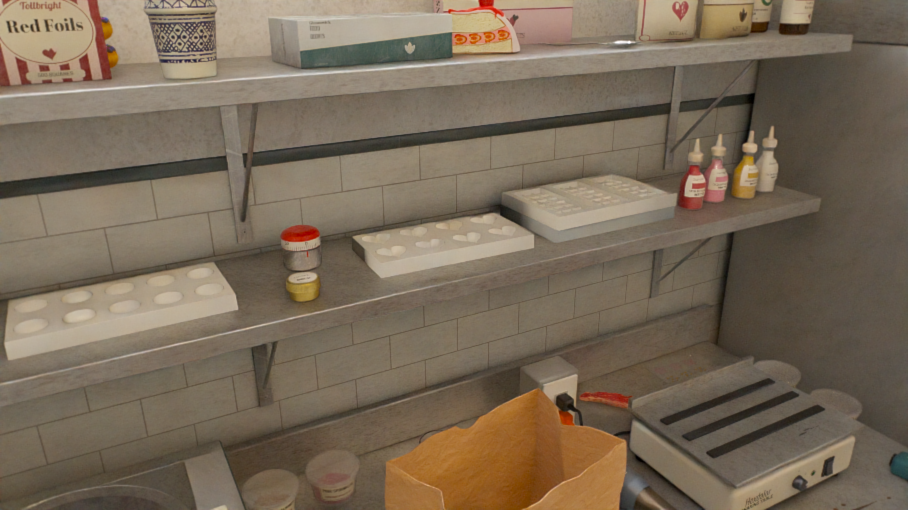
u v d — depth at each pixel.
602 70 1.049
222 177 1.099
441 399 1.437
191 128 1.053
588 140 1.427
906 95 1.298
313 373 1.296
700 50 1.130
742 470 1.158
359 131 1.183
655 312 1.703
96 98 0.742
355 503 1.257
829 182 1.466
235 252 1.149
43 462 1.111
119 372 0.849
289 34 0.900
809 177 1.504
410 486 0.798
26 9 0.757
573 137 1.406
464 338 1.441
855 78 1.376
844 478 1.302
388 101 1.190
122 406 1.143
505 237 1.152
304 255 1.078
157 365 0.869
